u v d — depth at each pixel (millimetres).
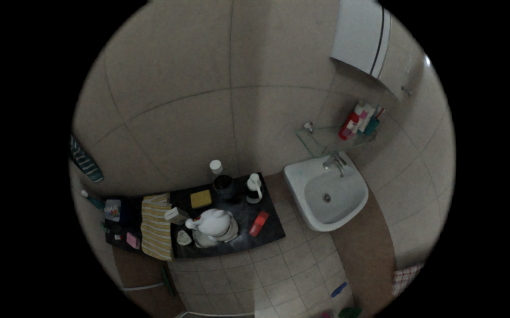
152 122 202
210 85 206
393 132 386
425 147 177
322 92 306
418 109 174
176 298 341
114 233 184
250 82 232
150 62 103
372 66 118
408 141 293
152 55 94
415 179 254
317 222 428
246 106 279
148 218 324
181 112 224
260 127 351
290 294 622
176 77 159
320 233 1062
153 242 268
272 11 103
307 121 393
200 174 428
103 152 138
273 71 224
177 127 248
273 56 194
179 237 313
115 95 90
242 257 883
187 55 135
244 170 509
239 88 235
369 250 518
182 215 334
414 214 216
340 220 432
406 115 269
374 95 369
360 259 582
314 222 428
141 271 256
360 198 532
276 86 258
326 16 105
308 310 432
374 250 467
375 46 80
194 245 328
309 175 570
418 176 232
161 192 427
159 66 122
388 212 433
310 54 200
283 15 113
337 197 645
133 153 225
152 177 334
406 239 211
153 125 209
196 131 282
